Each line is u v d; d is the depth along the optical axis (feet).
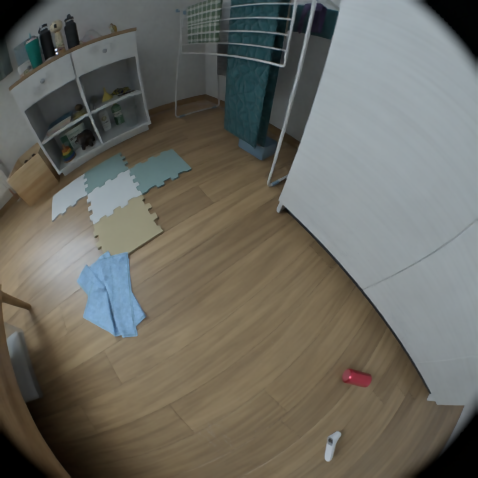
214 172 2.949
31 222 2.226
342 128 1.101
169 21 2.163
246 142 2.894
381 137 0.868
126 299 1.814
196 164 3.043
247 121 2.551
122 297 1.818
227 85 2.319
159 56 2.954
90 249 2.097
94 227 2.246
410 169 0.787
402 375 1.292
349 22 0.423
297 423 1.184
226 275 2.081
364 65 0.613
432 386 0.787
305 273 2.139
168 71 3.494
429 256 0.866
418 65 0.303
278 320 1.840
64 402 0.923
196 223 2.415
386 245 1.259
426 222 0.819
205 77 4.302
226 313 1.860
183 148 3.301
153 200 2.583
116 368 1.394
